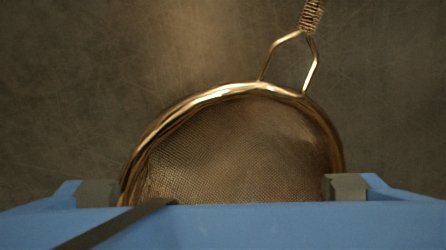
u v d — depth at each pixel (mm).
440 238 94
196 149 239
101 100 217
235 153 251
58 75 206
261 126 229
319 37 218
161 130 172
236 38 211
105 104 219
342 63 229
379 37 224
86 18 193
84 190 149
